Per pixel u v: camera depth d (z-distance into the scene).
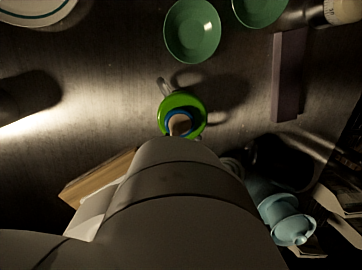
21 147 0.306
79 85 0.272
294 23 0.261
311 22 0.254
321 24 0.245
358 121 0.974
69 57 0.255
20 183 0.337
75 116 0.292
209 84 0.288
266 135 0.338
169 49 0.242
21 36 0.239
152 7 0.238
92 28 0.242
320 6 0.228
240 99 0.303
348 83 0.308
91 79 0.270
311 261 2.027
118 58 0.261
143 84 0.279
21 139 0.300
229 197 0.060
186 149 0.108
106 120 0.299
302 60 0.264
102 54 0.257
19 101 0.274
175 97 0.216
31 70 0.258
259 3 0.243
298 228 0.339
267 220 0.424
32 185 0.341
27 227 0.385
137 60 0.264
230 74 0.284
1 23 0.232
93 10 0.234
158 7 0.239
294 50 0.257
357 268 2.186
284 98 0.287
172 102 0.218
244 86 0.295
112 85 0.276
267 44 0.270
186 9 0.233
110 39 0.250
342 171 0.381
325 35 0.272
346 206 0.515
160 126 0.231
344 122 0.341
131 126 0.307
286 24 0.261
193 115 0.228
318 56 0.284
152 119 0.305
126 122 0.303
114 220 0.056
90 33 0.245
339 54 0.286
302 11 0.255
